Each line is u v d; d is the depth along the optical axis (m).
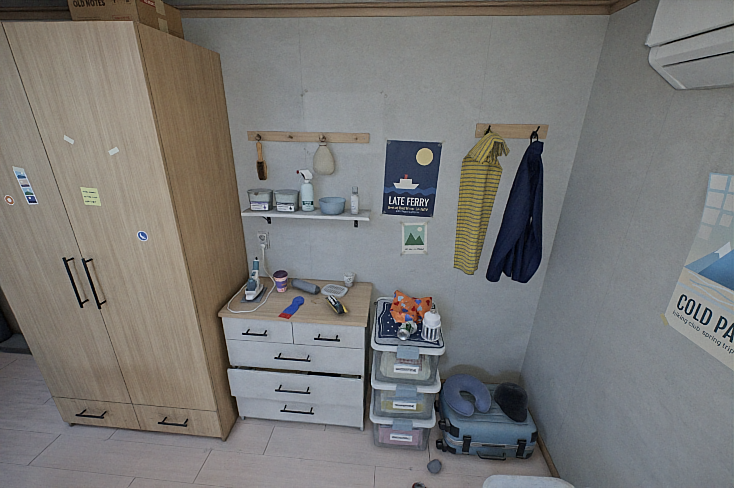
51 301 1.578
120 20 1.205
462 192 1.776
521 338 2.102
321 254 2.007
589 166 1.539
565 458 1.624
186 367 1.660
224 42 1.618
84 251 1.452
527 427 1.746
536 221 1.667
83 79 1.176
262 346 1.756
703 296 0.952
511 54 1.527
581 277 1.561
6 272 1.536
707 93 0.971
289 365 1.789
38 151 1.295
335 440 1.897
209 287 1.636
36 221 1.417
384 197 1.836
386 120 1.685
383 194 1.830
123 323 1.589
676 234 1.054
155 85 1.206
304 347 1.732
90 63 1.153
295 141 1.751
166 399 1.762
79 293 1.544
